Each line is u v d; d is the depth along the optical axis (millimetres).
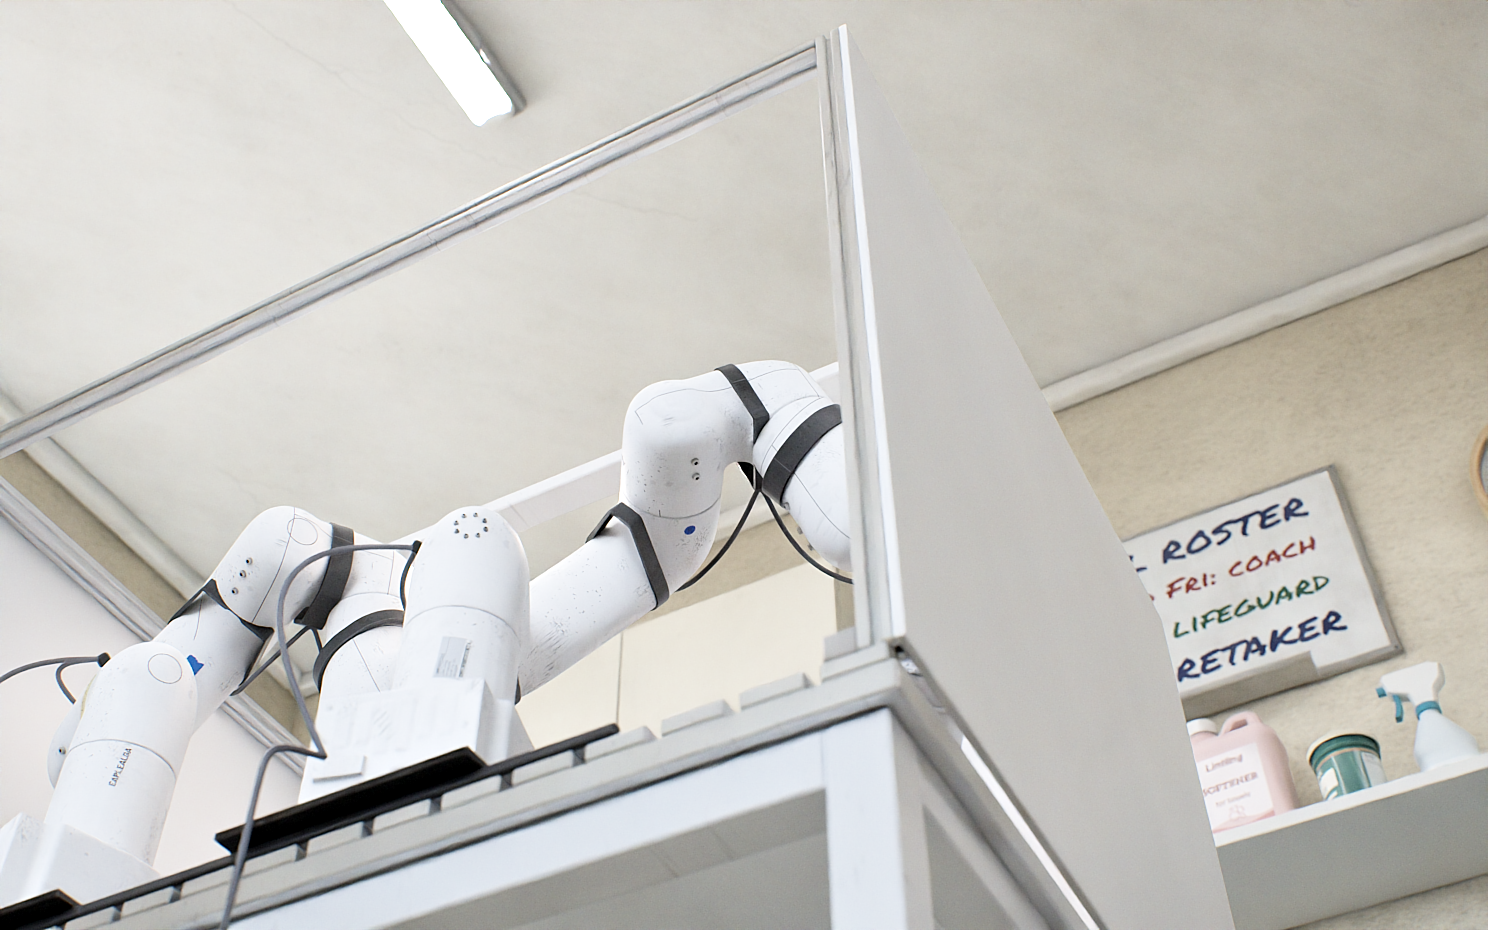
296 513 1440
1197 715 2592
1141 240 2984
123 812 1172
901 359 1038
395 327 3104
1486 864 2211
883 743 807
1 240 2963
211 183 2888
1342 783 2206
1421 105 2800
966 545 1023
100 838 1151
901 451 956
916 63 2743
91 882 1100
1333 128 2830
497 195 1359
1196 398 3052
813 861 912
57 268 3006
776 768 829
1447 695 2427
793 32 2704
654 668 2803
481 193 2907
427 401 3226
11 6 2657
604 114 2803
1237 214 2948
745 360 3164
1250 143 2849
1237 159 2871
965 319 1289
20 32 2688
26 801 1491
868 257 1055
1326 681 2540
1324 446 2837
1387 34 2710
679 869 853
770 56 2733
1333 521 2709
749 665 2701
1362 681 2510
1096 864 1047
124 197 2905
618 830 852
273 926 928
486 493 3393
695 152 2855
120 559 3397
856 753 811
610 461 1573
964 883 864
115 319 3085
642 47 2720
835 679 835
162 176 2877
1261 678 2533
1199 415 3021
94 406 1492
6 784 1477
